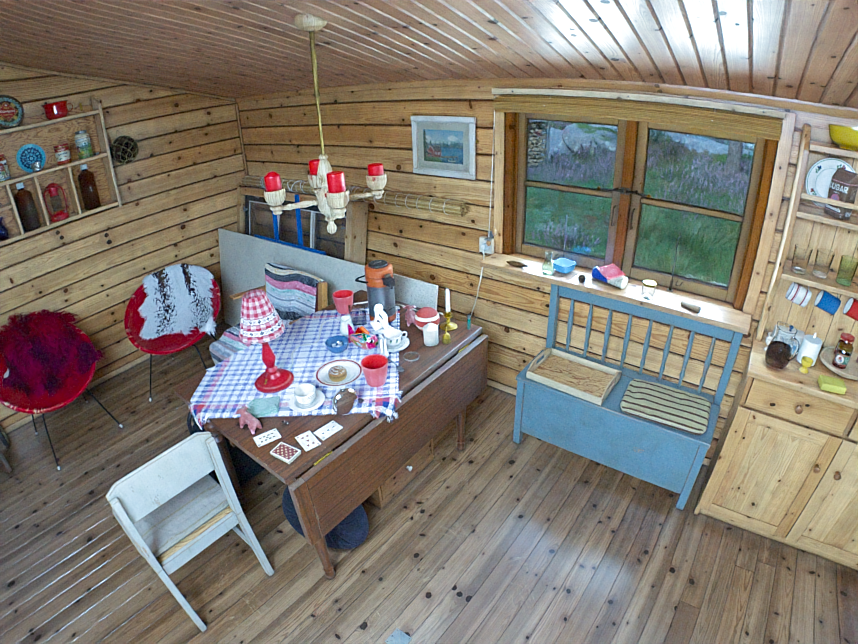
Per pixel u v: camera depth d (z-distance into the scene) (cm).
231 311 381.3
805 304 160.7
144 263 323.3
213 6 140.9
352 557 193.3
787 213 158.3
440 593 177.0
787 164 153.8
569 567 184.1
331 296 296.0
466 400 219.5
